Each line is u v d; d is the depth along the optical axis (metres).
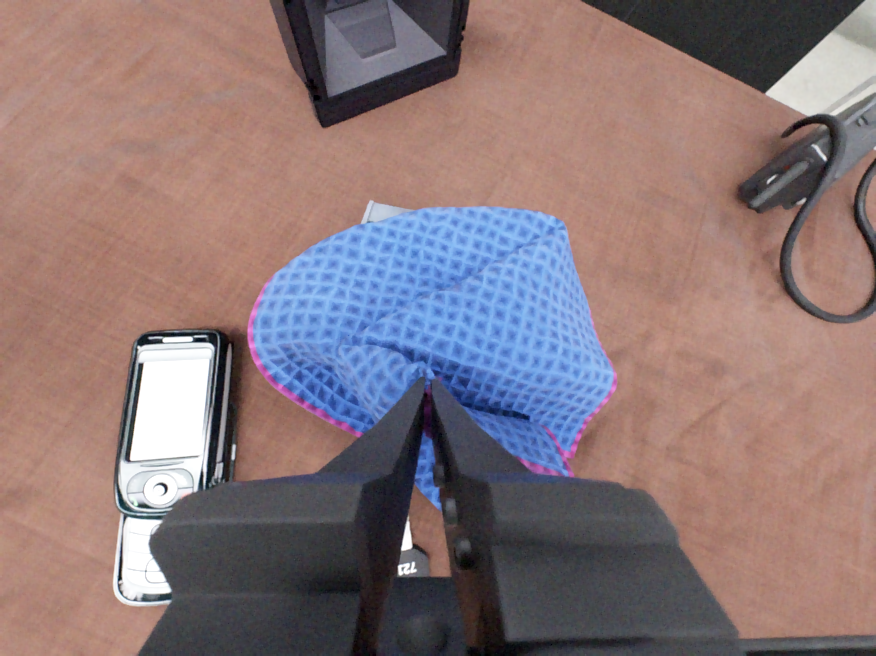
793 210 0.282
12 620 0.155
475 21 0.285
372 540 0.057
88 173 0.210
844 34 1.705
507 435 0.148
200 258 0.206
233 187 0.220
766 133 0.300
